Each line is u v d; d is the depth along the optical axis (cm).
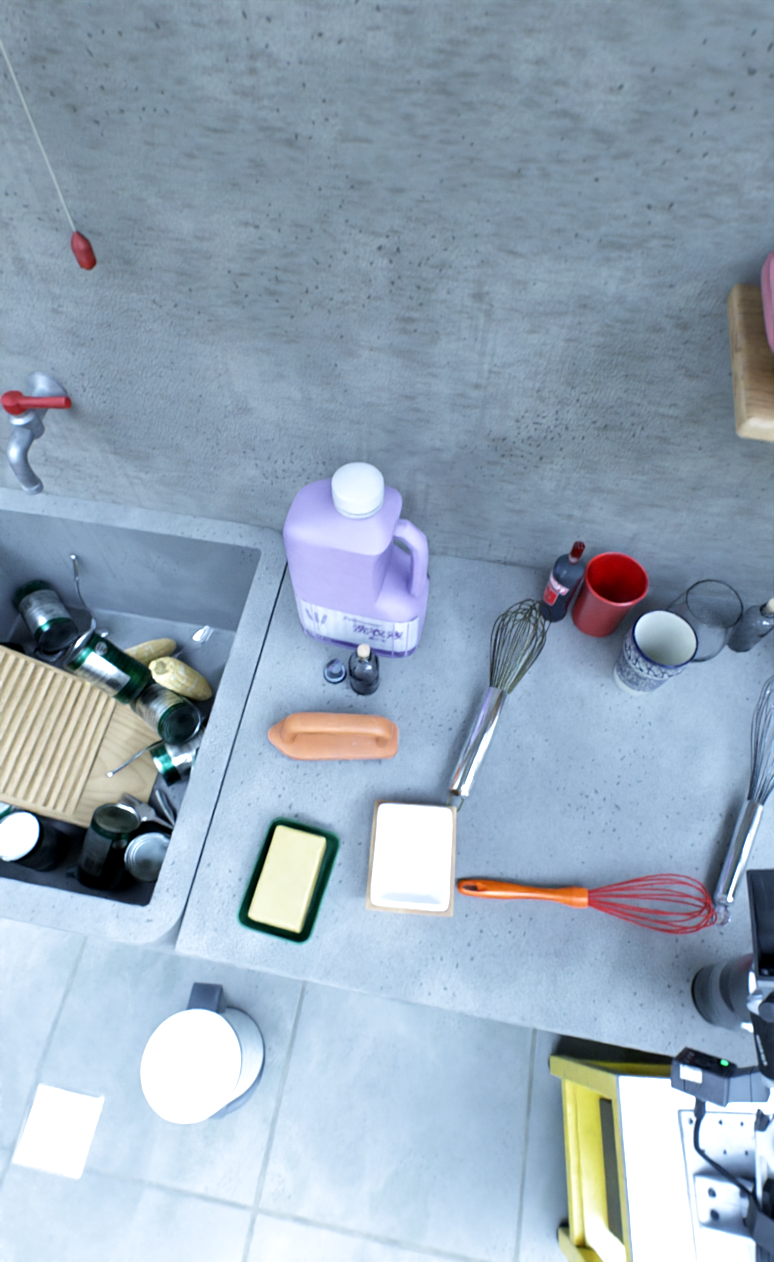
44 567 120.5
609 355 67.6
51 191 63.3
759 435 52.2
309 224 61.6
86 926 78.9
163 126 56.5
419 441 82.8
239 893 80.4
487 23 46.6
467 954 77.3
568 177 54.2
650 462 78.8
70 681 110.0
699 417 72.0
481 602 97.9
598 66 47.6
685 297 60.9
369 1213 130.7
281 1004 146.8
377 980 76.2
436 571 100.3
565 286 62.2
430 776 86.6
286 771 87.0
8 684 104.8
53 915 79.4
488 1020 145.2
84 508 105.8
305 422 83.5
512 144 52.9
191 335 75.1
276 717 90.2
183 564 110.7
